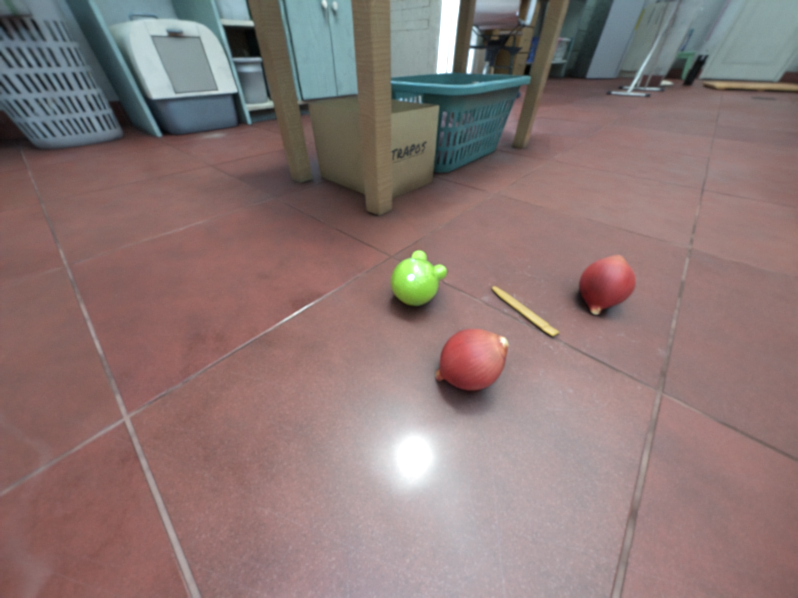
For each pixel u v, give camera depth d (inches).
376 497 10.16
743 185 33.69
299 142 31.78
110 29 49.81
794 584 8.51
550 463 11.00
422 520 9.67
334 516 9.75
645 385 13.62
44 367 14.33
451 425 12.12
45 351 15.09
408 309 17.54
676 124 61.59
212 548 9.12
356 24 18.94
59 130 45.62
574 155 43.34
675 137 52.34
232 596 8.32
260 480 10.57
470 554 9.01
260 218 27.06
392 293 18.70
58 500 10.09
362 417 12.38
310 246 23.20
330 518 9.71
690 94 103.83
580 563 8.86
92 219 26.89
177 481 10.54
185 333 16.06
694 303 17.97
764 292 18.78
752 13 141.39
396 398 13.06
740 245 23.32
